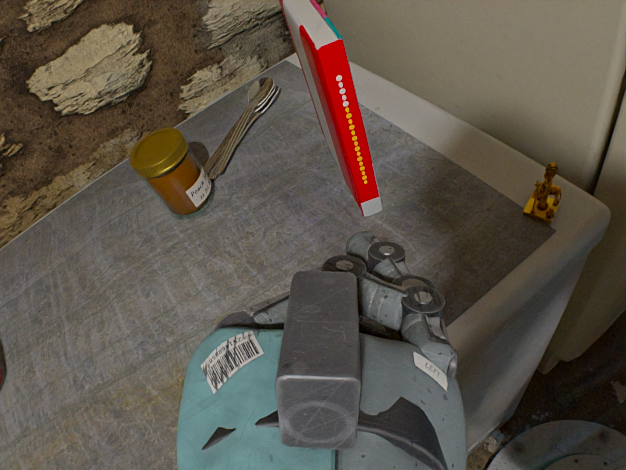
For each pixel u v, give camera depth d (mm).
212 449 92
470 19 537
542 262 391
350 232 471
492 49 539
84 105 744
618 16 362
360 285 138
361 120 381
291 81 687
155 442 384
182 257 517
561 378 1082
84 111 757
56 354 479
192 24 781
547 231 407
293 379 70
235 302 456
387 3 660
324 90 368
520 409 1068
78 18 661
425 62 679
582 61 432
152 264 523
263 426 88
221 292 469
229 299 461
